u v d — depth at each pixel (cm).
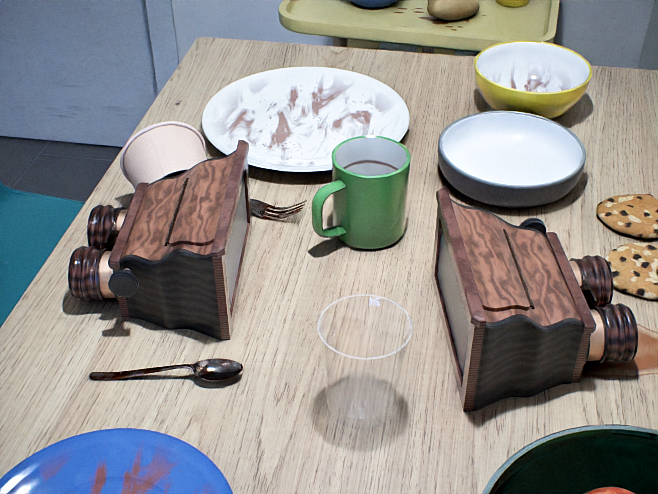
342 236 95.0
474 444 74.4
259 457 73.4
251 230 97.8
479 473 72.0
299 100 119.8
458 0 135.9
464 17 138.1
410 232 97.4
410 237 96.7
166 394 78.9
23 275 139.1
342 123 114.9
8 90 247.0
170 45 221.3
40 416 77.0
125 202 102.1
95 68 237.7
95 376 80.3
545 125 108.5
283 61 130.0
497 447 74.1
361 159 96.3
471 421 76.3
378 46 172.9
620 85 123.8
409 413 77.1
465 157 107.9
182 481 70.3
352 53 132.0
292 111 117.4
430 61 129.9
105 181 105.5
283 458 73.3
